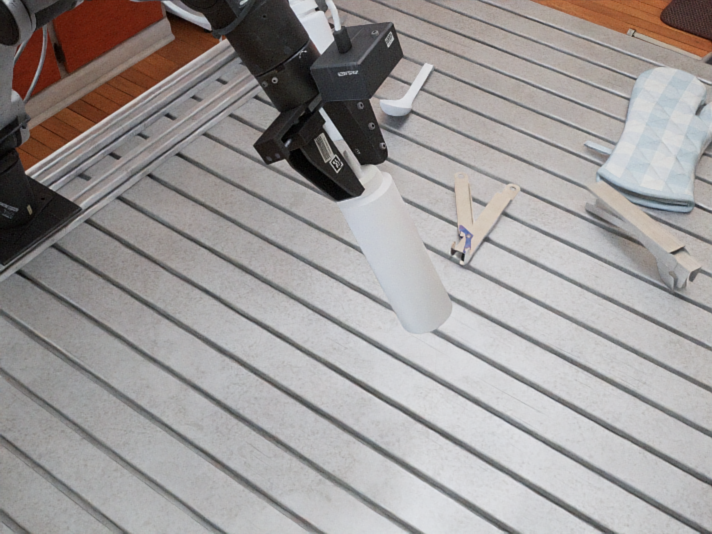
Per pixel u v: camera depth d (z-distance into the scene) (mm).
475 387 1026
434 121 1374
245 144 1323
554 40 1525
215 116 1348
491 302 1115
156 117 1352
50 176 1224
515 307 1110
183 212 1220
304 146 724
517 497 931
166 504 920
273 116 1370
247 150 1313
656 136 1309
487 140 1336
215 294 1122
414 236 819
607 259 1171
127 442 970
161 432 979
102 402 1005
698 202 1248
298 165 746
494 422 994
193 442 973
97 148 1276
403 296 839
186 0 699
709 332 1087
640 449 972
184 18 2844
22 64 2391
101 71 2652
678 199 1216
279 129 707
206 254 1166
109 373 1033
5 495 925
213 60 1418
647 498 938
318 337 1074
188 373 1035
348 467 952
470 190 1248
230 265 1153
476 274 1148
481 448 971
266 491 932
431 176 1279
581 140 1339
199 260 1159
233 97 1358
